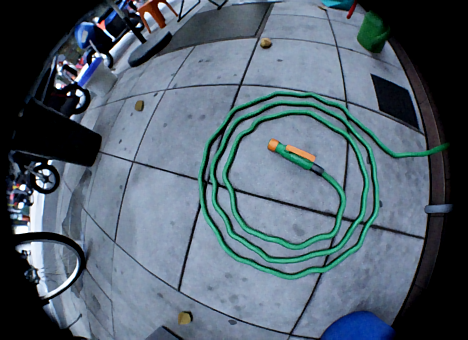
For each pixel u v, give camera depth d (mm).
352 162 319
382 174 285
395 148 277
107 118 721
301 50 425
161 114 541
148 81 652
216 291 355
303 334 260
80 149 556
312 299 283
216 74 504
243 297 333
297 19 473
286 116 393
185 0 1168
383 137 295
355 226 277
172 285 393
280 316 294
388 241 248
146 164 512
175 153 476
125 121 626
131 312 421
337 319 244
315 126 364
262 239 342
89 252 562
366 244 270
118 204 523
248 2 624
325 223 316
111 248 502
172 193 449
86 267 562
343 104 348
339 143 337
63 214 777
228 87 472
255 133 410
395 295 196
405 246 222
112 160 593
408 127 266
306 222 330
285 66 429
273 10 540
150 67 696
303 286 298
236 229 375
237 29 556
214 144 440
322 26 423
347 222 299
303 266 310
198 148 454
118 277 467
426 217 206
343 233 297
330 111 342
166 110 537
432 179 206
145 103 600
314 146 357
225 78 486
